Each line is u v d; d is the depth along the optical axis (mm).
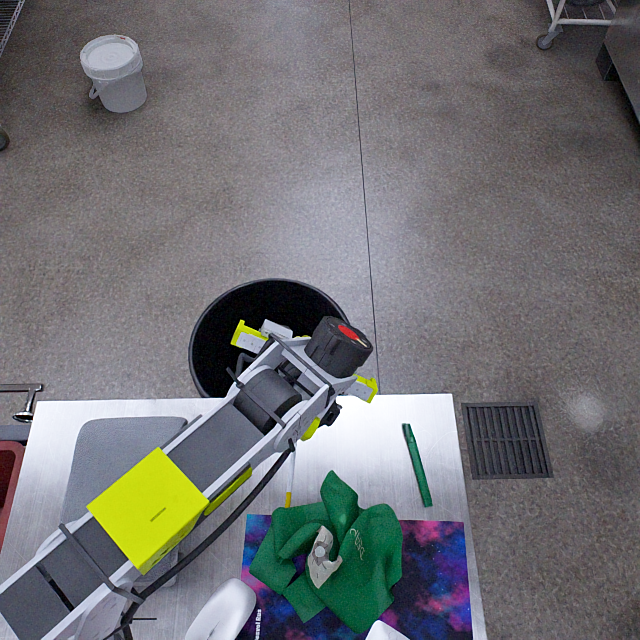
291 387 557
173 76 2850
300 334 1666
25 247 2309
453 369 2028
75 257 2283
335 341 569
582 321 2127
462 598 843
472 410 1961
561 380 2006
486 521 1765
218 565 868
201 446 518
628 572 1689
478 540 1737
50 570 453
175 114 2708
